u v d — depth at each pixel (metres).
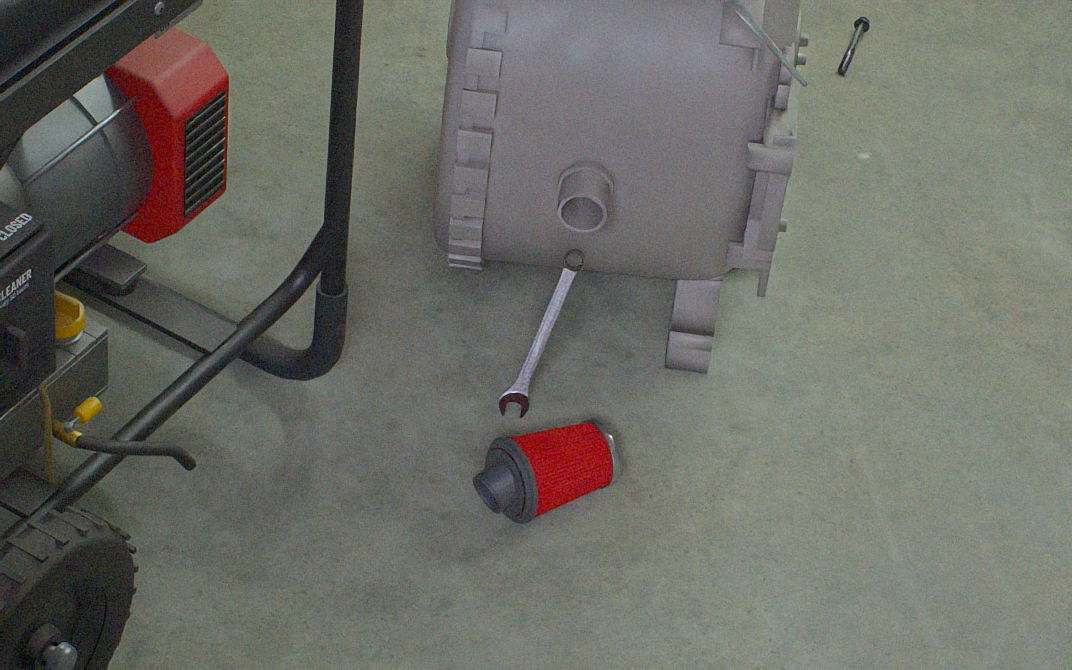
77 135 2.703
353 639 2.776
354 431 2.980
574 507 2.935
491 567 2.863
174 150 2.762
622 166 2.871
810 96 3.472
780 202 2.871
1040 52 3.586
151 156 2.772
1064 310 3.238
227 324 2.813
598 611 2.836
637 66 2.827
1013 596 2.912
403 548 2.869
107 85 2.738
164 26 2.474
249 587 2.810
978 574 2.928
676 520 2.937
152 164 2.778
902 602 2.889
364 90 3.388
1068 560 2.957
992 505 3.002
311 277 2.867
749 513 2.956
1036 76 3.549
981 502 3.004
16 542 2.485
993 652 2.854
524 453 2.858
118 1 2.337
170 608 2.780
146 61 2.748
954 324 3.201
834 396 3.096
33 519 2.511
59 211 2.682
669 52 2.825
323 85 3.387
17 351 2.416
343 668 2.749
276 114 3.339
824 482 3.000
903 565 2.926
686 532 2.927
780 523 2.950
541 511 2.884
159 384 2.999
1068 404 3.127
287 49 3.428
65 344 2.626
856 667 2.820
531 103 2.839
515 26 2.818
